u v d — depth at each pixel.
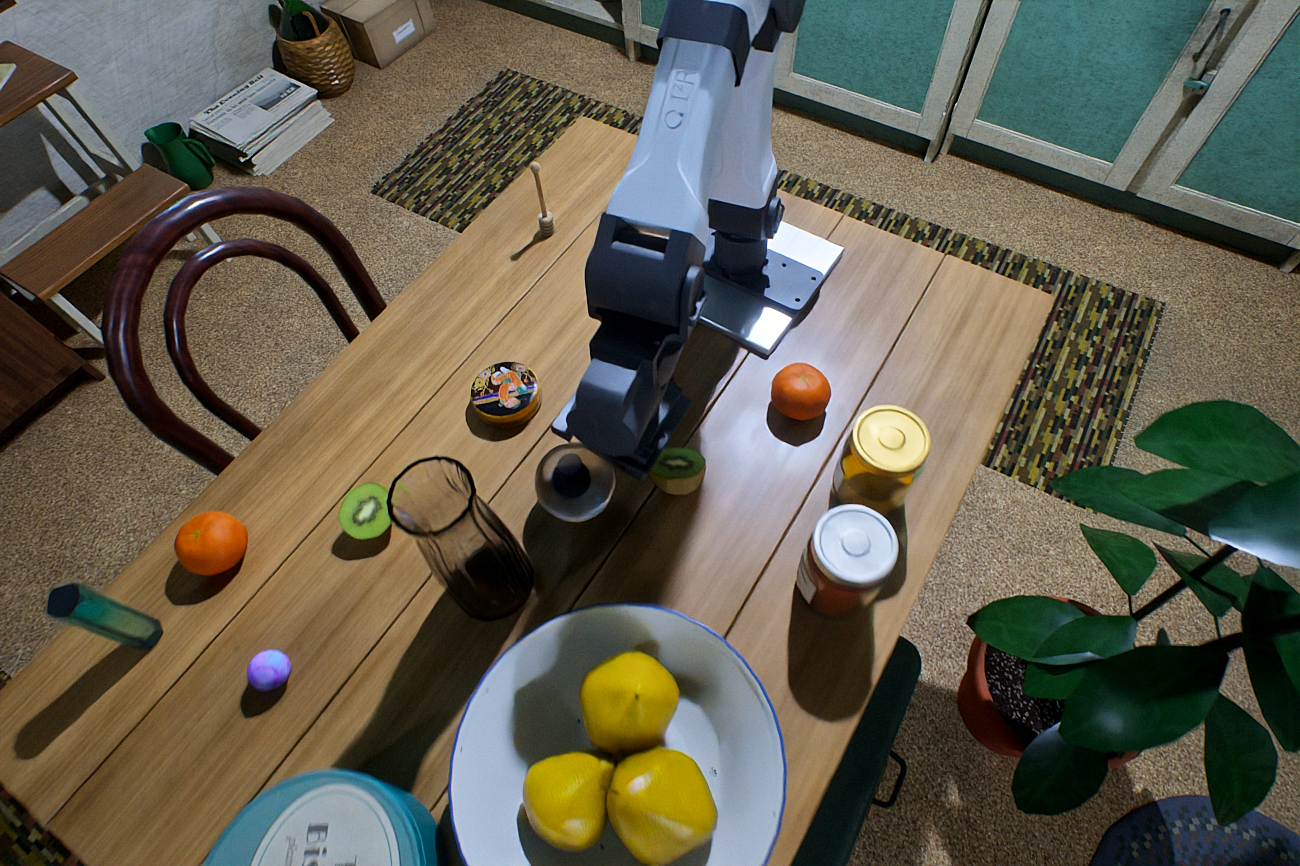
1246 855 1.223
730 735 0.622
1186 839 1.238
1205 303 1.811
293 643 0.708
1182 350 1.743
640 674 0.580
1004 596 1.463
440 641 0.705
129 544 1.588
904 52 1.869
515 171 2.131
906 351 0.854
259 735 0.667
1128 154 1.813
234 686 0.690
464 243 0.965
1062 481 0.992
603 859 0.599
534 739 0.640
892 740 0.962
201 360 1.833
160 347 1.859
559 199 1.000
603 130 1.069
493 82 2.350
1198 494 0.734
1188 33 1.565
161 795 0.644
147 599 0.736
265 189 0.883
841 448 0.793
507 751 0.620
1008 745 1.127
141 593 0.739
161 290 1.957
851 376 0.839
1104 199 1.985
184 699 0.685
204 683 0.692
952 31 1.760
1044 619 0.981
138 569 0.752
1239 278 1.846
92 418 1.757
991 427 0.800
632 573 0.732
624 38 2.385
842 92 2.045
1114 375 1.709
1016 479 1.589
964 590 1.472
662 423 0.690
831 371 0.844
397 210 2.075
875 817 1.277
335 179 2.151
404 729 0.665
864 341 0.863
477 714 0.606
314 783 0.574
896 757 0.989
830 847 0.897
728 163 0.711
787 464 0.786
